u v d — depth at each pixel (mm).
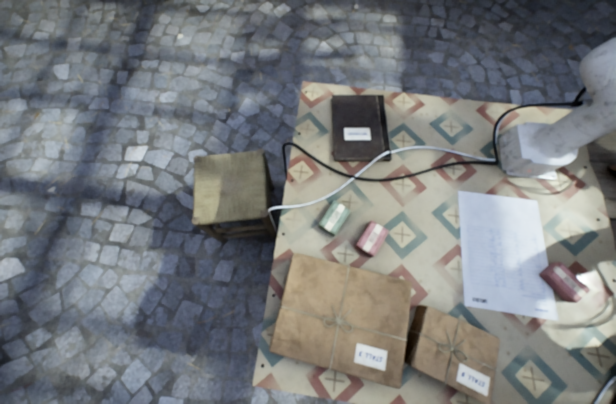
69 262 1474
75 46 1979
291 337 546
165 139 1721
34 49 1970
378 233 696
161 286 1429
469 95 1815
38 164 1670
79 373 1305
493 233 721
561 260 698
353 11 2080
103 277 1447
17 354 1336
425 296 671
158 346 1338
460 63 1905
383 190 764
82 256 1487
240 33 2015
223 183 1145
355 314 559
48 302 1410
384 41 1975
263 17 2065
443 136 819
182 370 1303
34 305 1408
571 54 1914
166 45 1979
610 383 608
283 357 631
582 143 646
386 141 795
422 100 863
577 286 650
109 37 2010
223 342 1341
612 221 732
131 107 1805
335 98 847
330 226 703
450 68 1892
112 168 1657
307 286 578
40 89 1858
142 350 1334
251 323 1370
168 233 1522
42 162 1675
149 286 1430
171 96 1829
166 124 1756
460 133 822
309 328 551
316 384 612
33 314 1393
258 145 1701
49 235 1528
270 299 672
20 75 1893
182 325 1368
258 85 1852
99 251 1496
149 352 1329
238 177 1154
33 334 1363
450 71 1881
